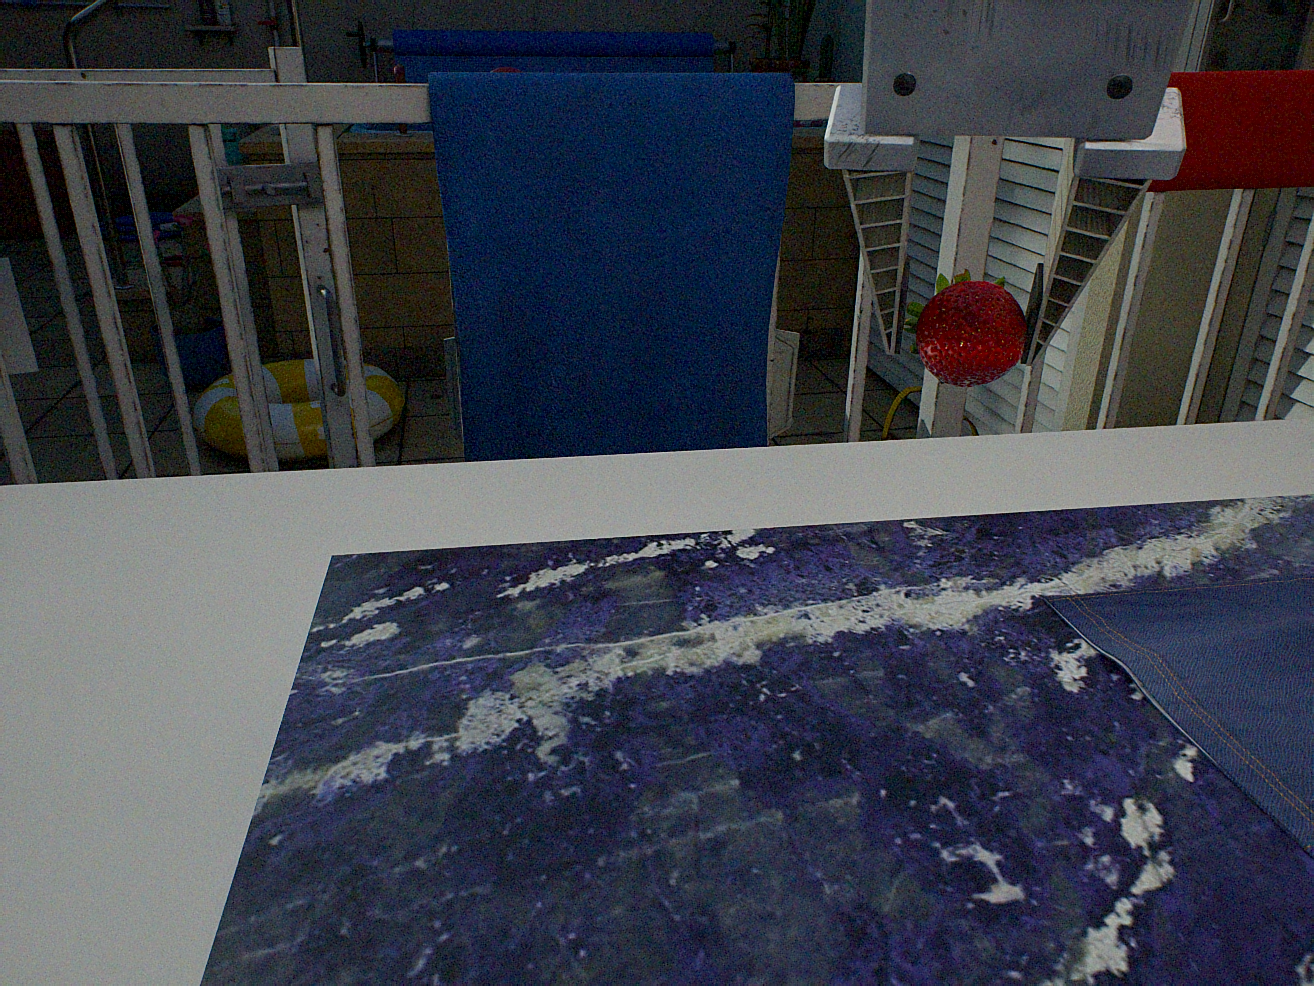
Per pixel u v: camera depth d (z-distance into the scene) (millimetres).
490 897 367
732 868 380
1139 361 2308
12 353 1236
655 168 1022
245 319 1343
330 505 670
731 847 390
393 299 3442
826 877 377
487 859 384
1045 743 449
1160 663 492
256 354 1366
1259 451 767
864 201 320
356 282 3396
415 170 3285
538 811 407
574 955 344
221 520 648
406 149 3235
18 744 446
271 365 3138
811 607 553
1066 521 653
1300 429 810
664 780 424
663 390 1113
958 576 586
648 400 1122
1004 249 2675
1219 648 499
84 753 440
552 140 993
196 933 354
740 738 450
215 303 3681
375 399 2923
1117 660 499
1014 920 360
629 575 584
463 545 619
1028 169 2543
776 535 632
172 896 368
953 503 679
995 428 2775
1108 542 627
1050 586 576
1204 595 563
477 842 392
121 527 638
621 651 512
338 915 360
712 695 479
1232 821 406
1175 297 2256
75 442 2982
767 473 723
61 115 917
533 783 422
